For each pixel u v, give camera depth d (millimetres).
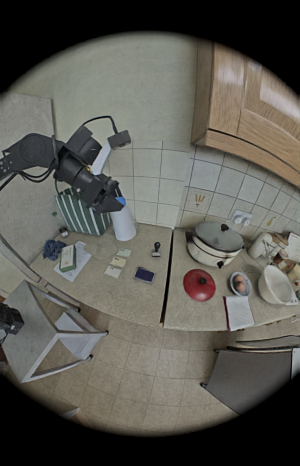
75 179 170
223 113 116
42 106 196
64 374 347
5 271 477
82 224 593
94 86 220
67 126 375
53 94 202
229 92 77
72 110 307
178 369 534
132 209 704
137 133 402
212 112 122
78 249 544
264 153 135
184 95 237
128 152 468
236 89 66
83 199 185
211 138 163
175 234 682
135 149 453
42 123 263
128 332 833
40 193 445
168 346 729
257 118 91
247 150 150
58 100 242
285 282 275
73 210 529
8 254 287
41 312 294
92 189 180
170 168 488
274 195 383
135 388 386
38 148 94
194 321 303
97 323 862
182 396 305
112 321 906
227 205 532
